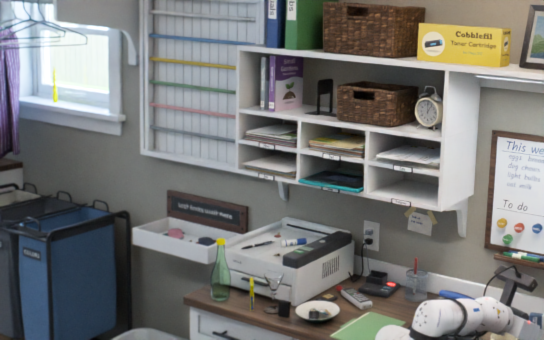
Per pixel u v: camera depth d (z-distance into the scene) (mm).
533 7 2295
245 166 2723
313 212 2893
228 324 2493
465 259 2618
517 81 2435
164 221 3189
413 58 2446
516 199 2493
